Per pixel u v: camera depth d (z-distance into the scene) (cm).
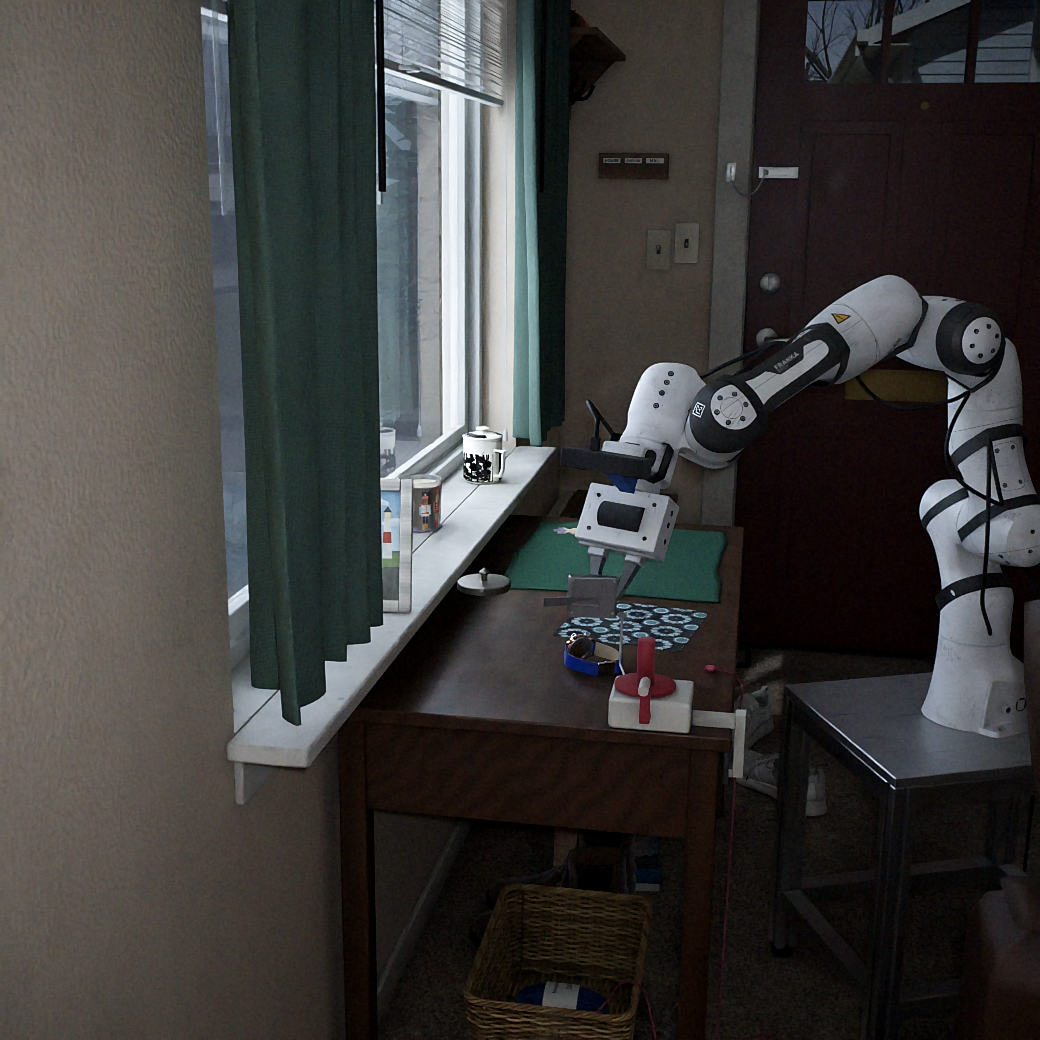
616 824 180.7
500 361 319.9
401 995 227.4
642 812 179.6
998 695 210.0
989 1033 138.6
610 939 230.0
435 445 291.1
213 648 145.1
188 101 131.6
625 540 184.0
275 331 128.7
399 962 230.7
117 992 126.5
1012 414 199.7
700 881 179.9
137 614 126.5
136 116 121.0
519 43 279.4
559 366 311.0
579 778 180.1
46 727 110.9
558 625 216.9
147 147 123.5
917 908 256.6
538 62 276.3
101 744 120.7
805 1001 226.8
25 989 109.8
